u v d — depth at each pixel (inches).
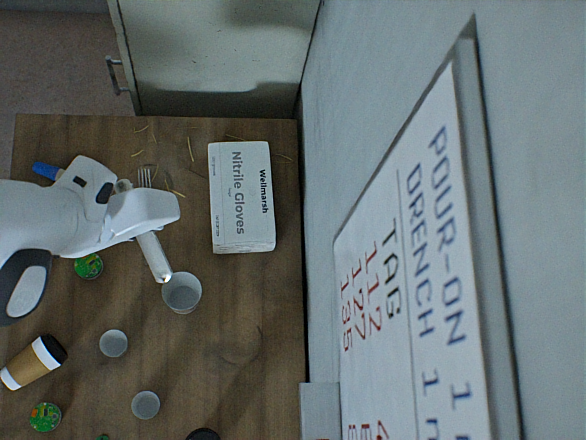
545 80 15.17
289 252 54.53
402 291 24.16
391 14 28.45
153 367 50.92
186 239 53.96
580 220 13.69
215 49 52.25
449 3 21.41
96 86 95.23
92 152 55.19
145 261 52.94
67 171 35.68
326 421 35.63
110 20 98.36
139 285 52.55
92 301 51.83
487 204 17.67
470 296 17.76
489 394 16.57
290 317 53.06
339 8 40.36
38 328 50.86
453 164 19.07
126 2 46.29
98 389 50.08
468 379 17.87
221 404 50.68
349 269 33.64
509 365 16.52
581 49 13.68
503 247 17.33
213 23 48.93
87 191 34.85
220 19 48.48
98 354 50.78
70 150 55.04
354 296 32.41
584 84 13.57
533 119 15.73
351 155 36.62
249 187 53.00
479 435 17.11
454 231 18.96
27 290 32.49
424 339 21.62
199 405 50.50
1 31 96.09
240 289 53.27
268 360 51.95
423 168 21.80
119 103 94.86
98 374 50.37
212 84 57.47
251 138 56.98
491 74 18.13
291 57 53.66
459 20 20.52
